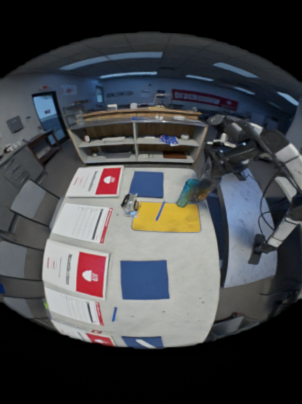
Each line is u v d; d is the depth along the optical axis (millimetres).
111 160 1866
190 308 208
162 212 553
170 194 633
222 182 689
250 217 507
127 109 1341
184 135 1627
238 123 205
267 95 1704
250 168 2012
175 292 285
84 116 1335
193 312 185
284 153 149
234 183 685
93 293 246
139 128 1658
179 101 4769
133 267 357
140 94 4416
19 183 1180
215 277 318
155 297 257
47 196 1476
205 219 526
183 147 1989
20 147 1040
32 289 431
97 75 2181
